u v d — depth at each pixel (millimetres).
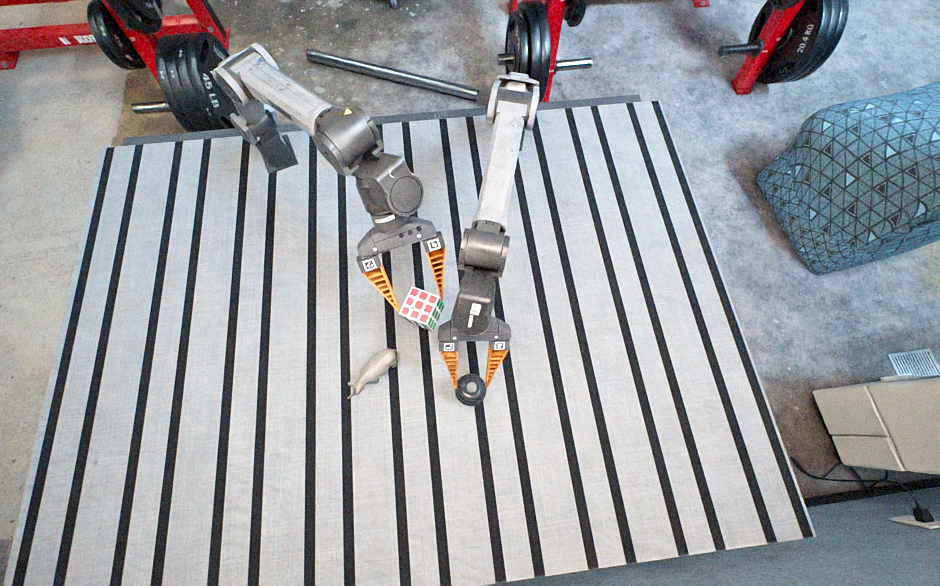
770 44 1995
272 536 742
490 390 835
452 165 1021
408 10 2395
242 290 902
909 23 2411
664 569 1088
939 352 1737
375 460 788
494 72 2240
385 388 834
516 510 762
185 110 1682
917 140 1411
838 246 1712
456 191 996
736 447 804
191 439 796
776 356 1722
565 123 1070
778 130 2129
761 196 1991
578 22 1733
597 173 1019
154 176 999
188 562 727
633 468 789
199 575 720
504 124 641
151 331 868
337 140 501
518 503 766
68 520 747
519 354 861
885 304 1808
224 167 1011
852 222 1633
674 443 805
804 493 1545
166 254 929
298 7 2392
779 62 2028
